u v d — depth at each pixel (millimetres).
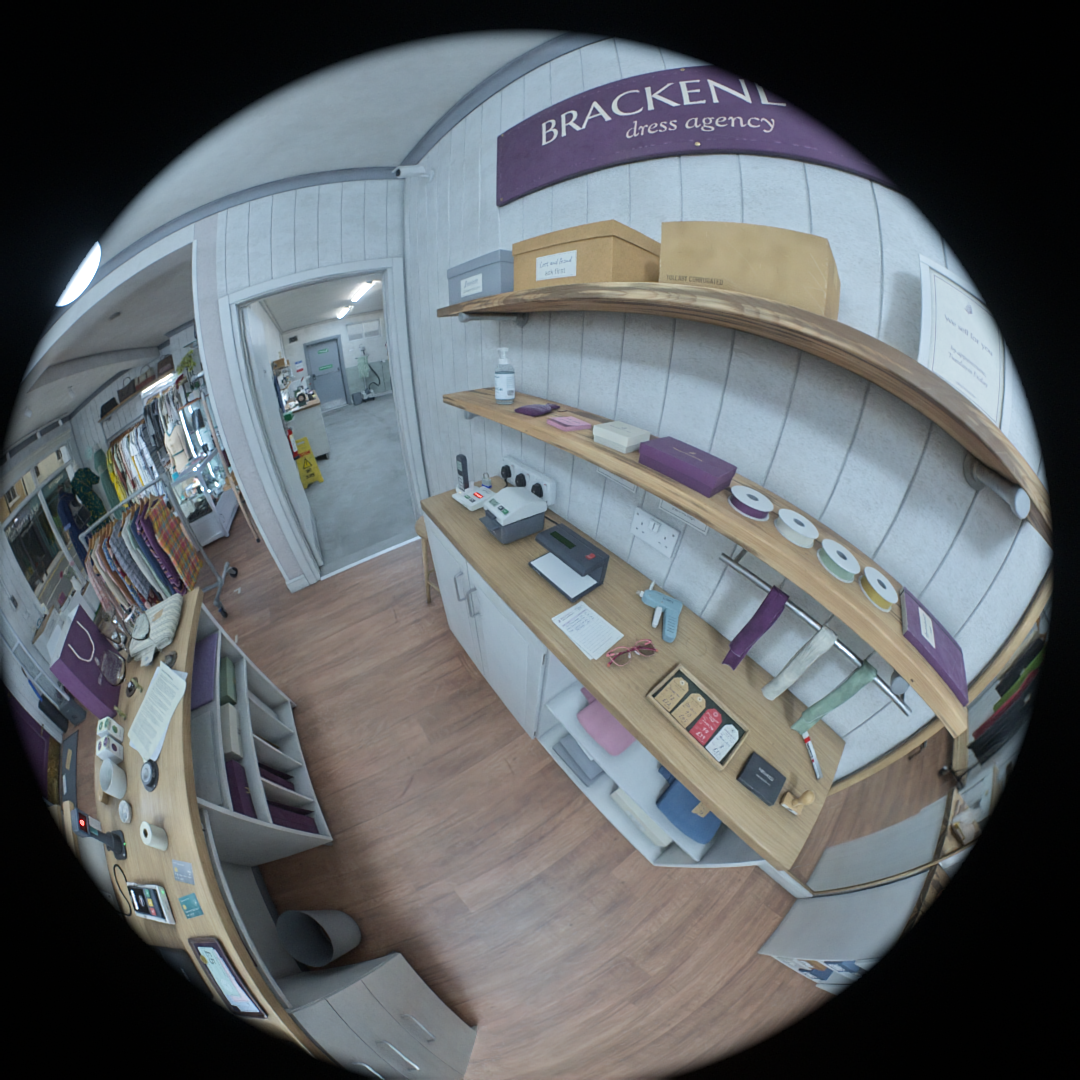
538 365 897
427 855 916
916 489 227
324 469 3816
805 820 327
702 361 502
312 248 895
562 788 1173
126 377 1399
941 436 147
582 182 400
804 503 446
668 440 541
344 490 3268
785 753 458
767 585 465
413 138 472
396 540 2522
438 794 1137
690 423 596
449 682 1583
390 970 362
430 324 1335
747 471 531
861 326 199
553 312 741
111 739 239
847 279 166
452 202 742
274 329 3592
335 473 3671
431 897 767
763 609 476
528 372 949
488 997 391
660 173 268
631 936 607
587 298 424
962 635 153
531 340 866
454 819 1054
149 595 1379
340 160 476
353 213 866
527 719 1195
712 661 666
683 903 684
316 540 2367
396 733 1345
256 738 821
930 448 177
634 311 520
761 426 464
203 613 820
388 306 1422
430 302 1241
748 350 410
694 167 209
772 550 361
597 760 867
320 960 321
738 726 527
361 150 453
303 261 920
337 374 6929
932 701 140
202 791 428
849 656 336
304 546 1941
